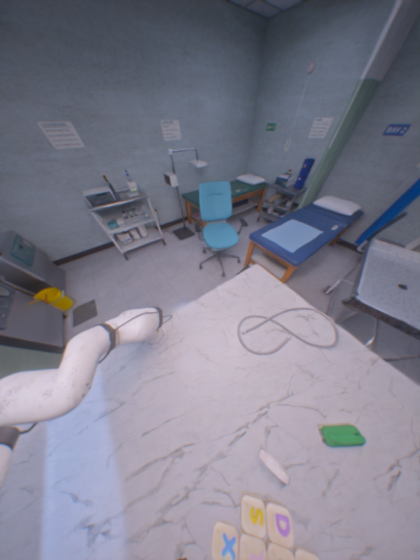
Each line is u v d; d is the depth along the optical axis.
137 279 1.947
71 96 1.348
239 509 0.422
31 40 1.099
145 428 0.535
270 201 2.595
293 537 0.393
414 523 0.405
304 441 0.510
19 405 0.221
